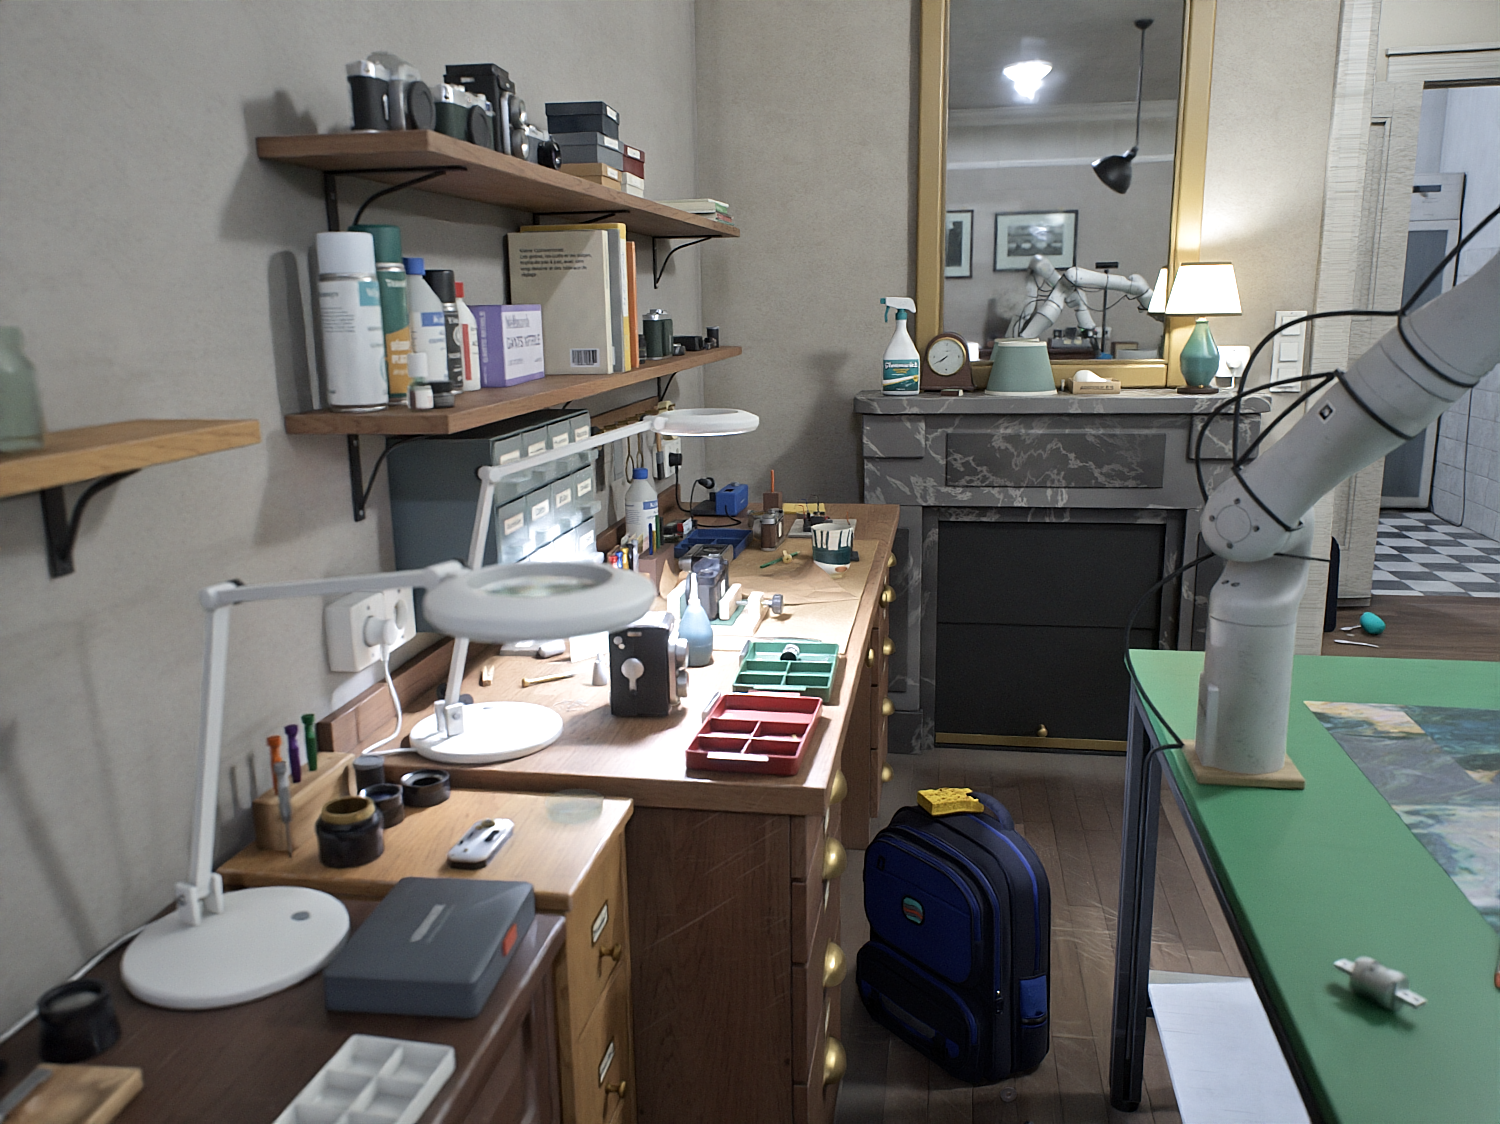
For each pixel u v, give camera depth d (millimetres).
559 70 2263
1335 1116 799
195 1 1183
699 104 3459
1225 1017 1814
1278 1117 1594
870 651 2055
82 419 1041
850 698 1655
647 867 1420
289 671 1376
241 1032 956
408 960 988
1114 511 3287
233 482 1261
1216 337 3354
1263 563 1333
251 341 1288
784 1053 1443
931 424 3292
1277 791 1312
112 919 1092
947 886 2001
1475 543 6242
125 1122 853
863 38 3343
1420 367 1116
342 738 1457
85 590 1049
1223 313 3100
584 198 1857
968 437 3276
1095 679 3428
